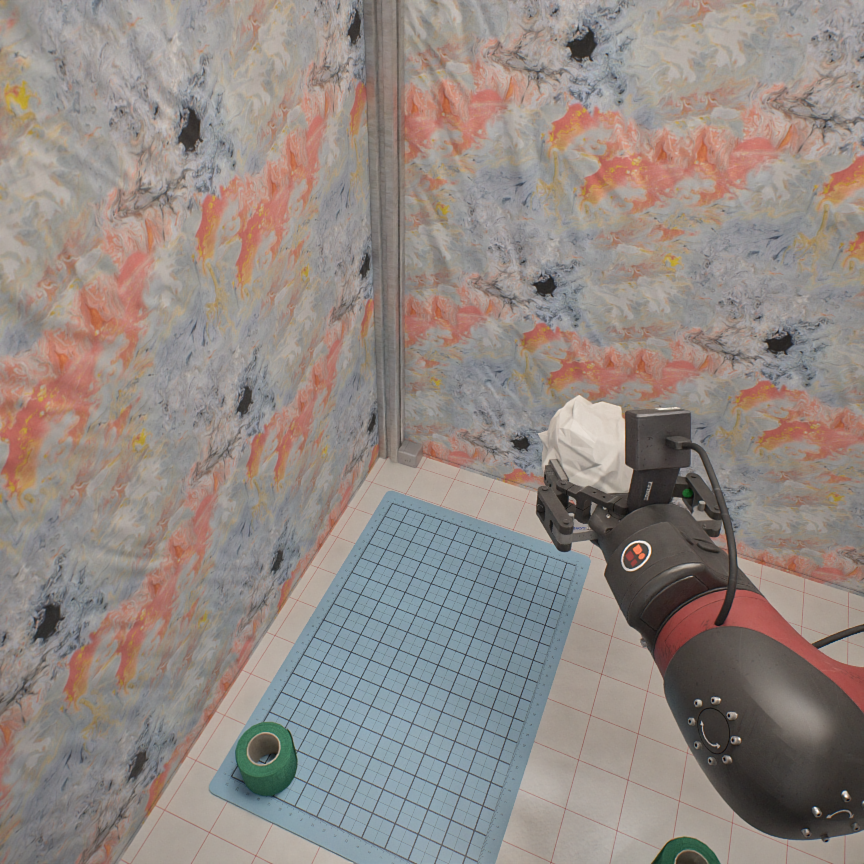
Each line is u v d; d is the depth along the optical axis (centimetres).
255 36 56.0
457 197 82.0
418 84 75.4
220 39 52.5
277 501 83.2
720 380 84.1
